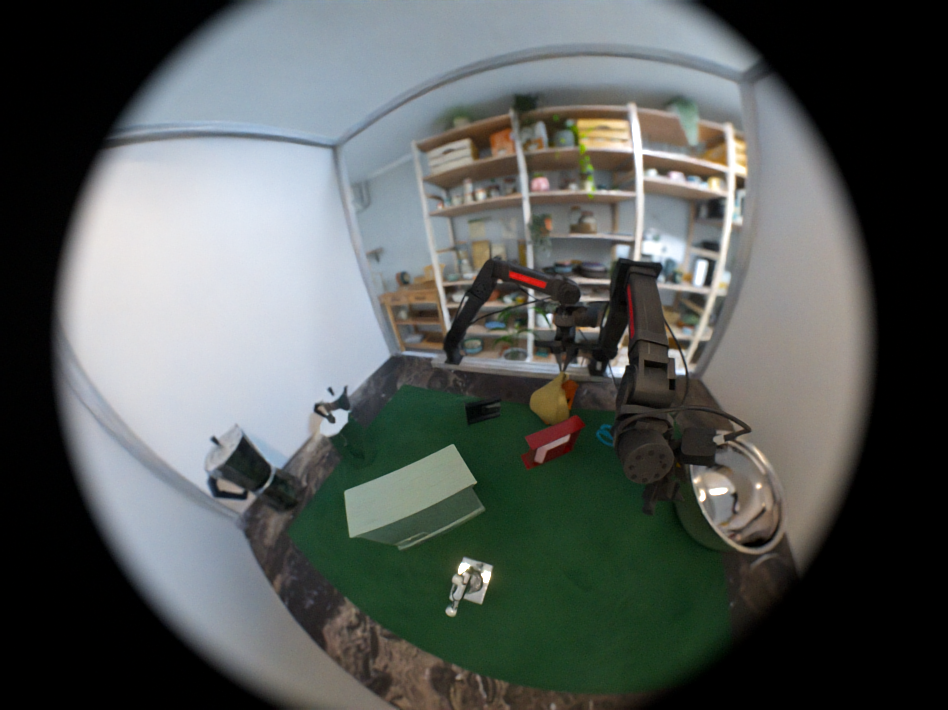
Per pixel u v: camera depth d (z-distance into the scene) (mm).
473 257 1858
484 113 959
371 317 831
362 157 1301
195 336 216
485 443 477
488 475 396
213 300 254
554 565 197
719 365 344
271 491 269
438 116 949
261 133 207
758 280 176
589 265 1275
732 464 149
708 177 533
